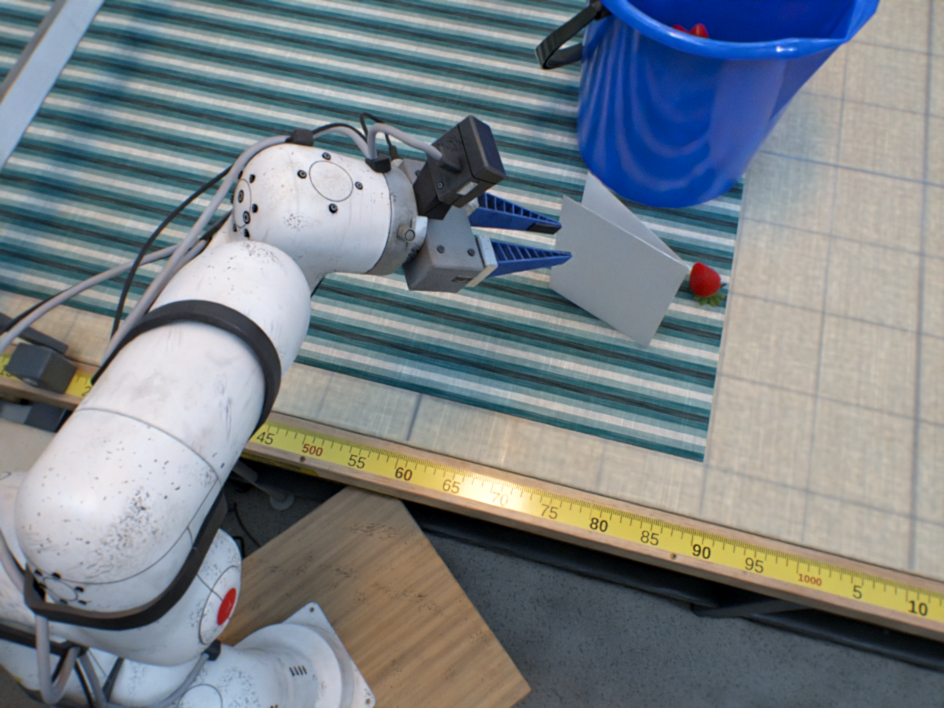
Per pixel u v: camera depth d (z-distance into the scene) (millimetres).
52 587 317
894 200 835
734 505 707
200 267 384
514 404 751
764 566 685
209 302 364
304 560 824
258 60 937
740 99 657
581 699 1453
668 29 591
